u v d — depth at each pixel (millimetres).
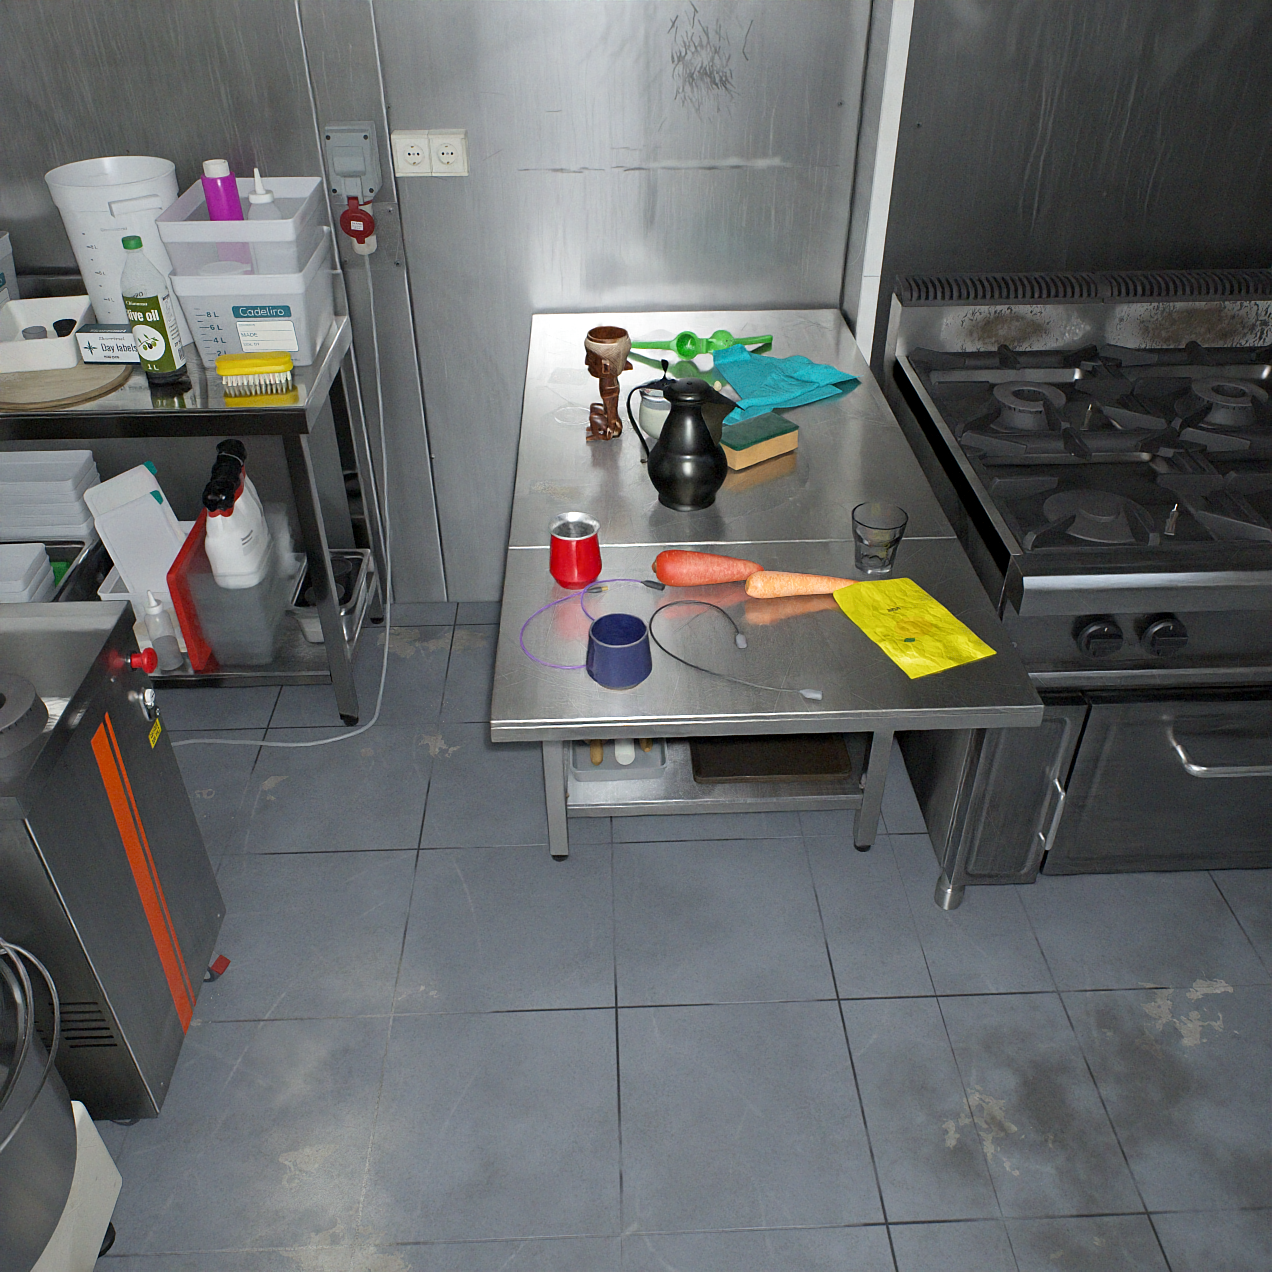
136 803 1720
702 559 1671
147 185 2233
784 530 1831
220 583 2563
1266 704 1860
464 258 2575
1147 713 1861
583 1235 1733
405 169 2413
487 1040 2009
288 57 2321
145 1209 1767
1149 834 2035
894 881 2306
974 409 2268
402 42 2313
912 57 2202
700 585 1701
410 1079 1947
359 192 2382
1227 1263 1695
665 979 2113
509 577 1720
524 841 2400
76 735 1532
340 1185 1797
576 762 2343
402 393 2763
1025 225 2402
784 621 1624
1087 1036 2011
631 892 2285
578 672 1529
